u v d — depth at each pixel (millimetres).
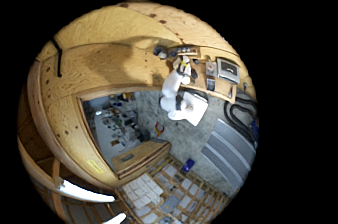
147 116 3145
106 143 3395
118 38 260
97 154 734
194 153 1615
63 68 205
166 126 2393
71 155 513
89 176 725
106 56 372
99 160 785
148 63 611
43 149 282
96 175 858
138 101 3351
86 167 691
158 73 750
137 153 2278
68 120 414
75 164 534
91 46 240
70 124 437
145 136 3319
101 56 349
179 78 362
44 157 283
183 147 1961
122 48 391
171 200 1016
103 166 871
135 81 644
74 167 531
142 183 1662
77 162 584
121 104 5178
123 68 512
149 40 308
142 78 669
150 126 3187
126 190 1450
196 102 722
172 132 2232
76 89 370
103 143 3383
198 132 1425
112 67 456
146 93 2700
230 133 561
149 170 2163
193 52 235
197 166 1520
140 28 156
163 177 2009
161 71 760
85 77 372
